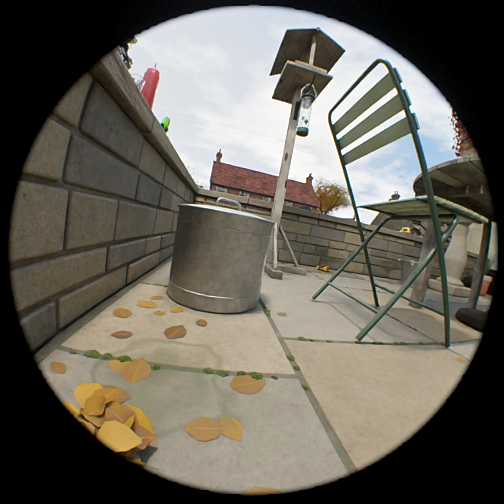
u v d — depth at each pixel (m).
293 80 1.350
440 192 1.068
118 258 0.598
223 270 0.610
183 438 0.229
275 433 0.261
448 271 1.995
